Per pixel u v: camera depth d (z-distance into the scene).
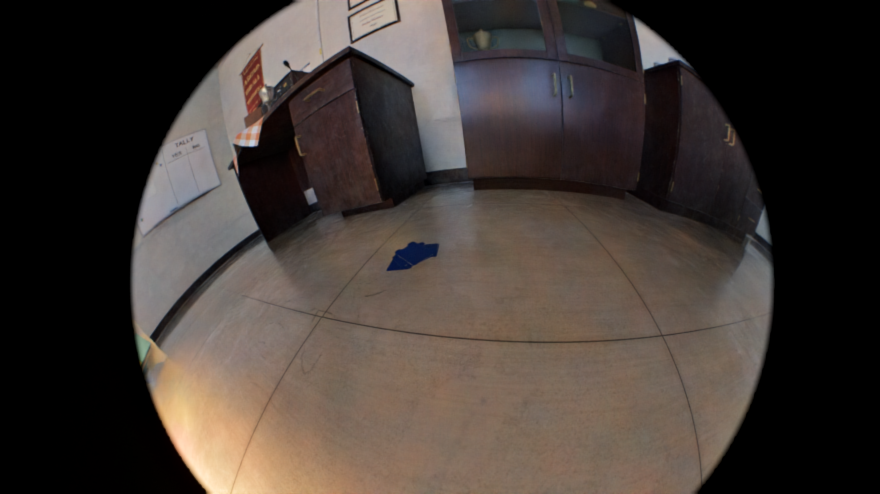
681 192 0.419
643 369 0.142
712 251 0.263
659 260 0.287
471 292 0.302
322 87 0.360
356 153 0.560
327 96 0.391
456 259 0.385
